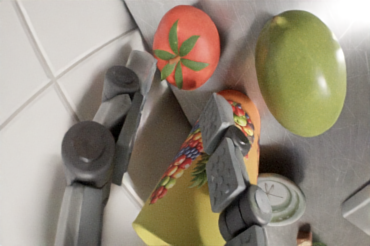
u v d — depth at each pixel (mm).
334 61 55
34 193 83
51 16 105
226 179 56
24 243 70
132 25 181
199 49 104
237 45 126
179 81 120
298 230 212
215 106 78
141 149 168
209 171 68
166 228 66
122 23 169
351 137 106
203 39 101
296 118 72
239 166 56
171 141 203
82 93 126
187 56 108
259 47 81
